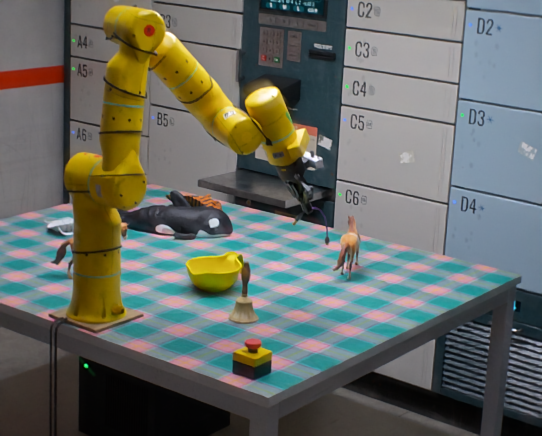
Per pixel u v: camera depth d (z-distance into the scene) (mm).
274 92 3189
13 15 5312
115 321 3186
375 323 3303
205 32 4968
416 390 4704
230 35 4889
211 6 4925
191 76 3161
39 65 5484
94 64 5404
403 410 4745
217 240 3996
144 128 5278
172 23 5072
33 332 3268
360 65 4523
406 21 4368
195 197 4270
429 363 4559
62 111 5647
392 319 3341
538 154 4134
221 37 4920
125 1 5220
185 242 3955
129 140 3046
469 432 4580
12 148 5455
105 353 3110
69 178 3127
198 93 3184
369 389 4846
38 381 4244
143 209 4053
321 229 4190
